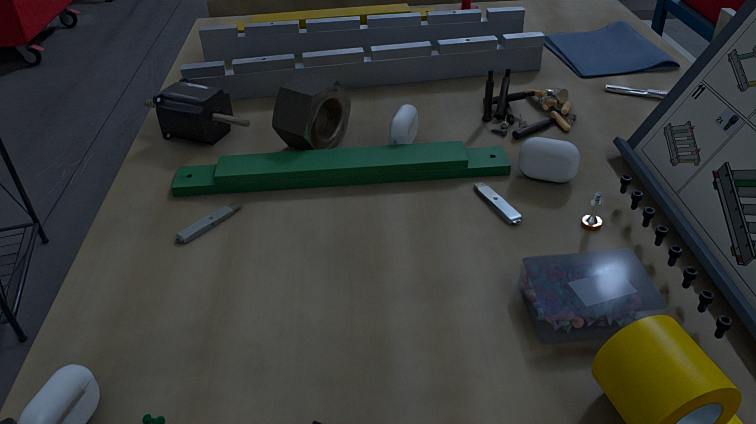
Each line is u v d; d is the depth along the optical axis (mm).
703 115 559
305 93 629
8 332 1610
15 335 1601
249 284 511
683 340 365
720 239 496
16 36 2946
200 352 453
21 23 2913
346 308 485
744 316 438
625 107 738
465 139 689
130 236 568
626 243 536
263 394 421
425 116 736
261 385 428
